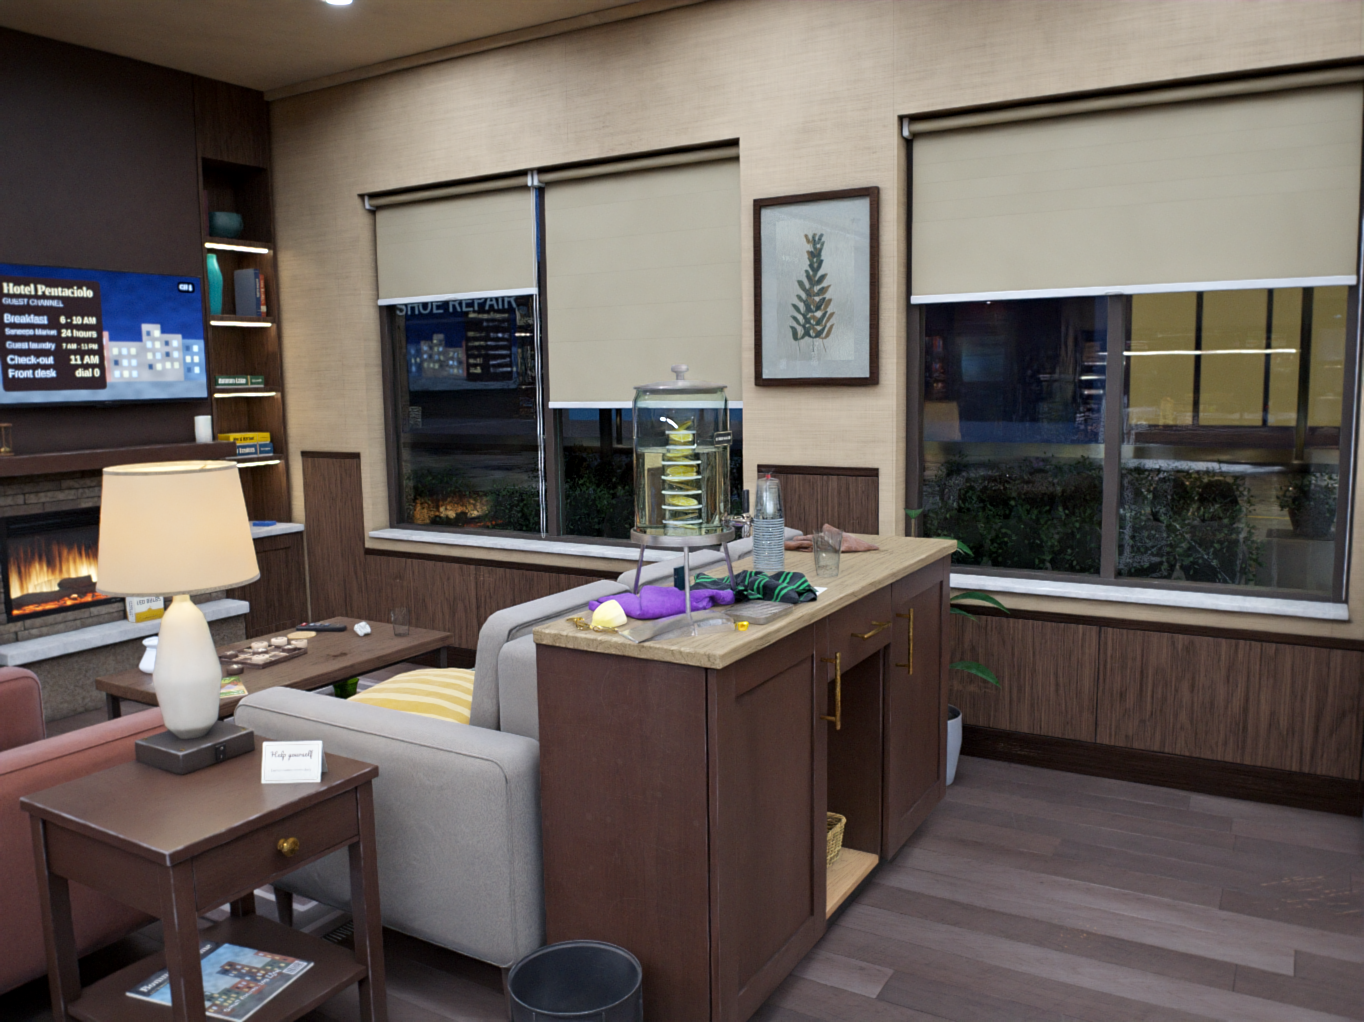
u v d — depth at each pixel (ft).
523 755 6.934
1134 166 10.807
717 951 6.335
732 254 13.256
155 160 15.159
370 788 6.814
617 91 13.500
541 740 6.836
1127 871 9.212
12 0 12.370
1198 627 10.724
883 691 8.806
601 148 13.720
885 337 12.085
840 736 8.983
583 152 13.867
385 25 13.771
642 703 6.396
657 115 13.247
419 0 12.889
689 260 13.575
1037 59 10.901
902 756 9.179
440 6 13.119
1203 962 7.733
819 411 12.601
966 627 11.970
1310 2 9.615
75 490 14.344
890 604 8.631
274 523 17.345
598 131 13.713
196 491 6.518
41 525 14.120
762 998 6.893
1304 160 10.032
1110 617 11.162
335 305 16.523
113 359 14.524
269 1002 6.477
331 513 17.075
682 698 6.245
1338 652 10.105
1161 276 10.794
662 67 13.133
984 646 11.889
